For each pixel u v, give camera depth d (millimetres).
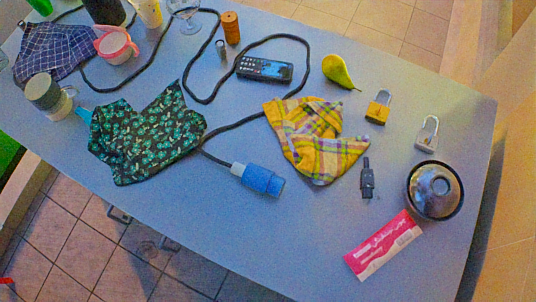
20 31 942
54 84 727
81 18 943
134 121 754
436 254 643
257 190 682
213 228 677
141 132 750
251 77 825
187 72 836
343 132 759
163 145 731
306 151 685
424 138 731
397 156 733
